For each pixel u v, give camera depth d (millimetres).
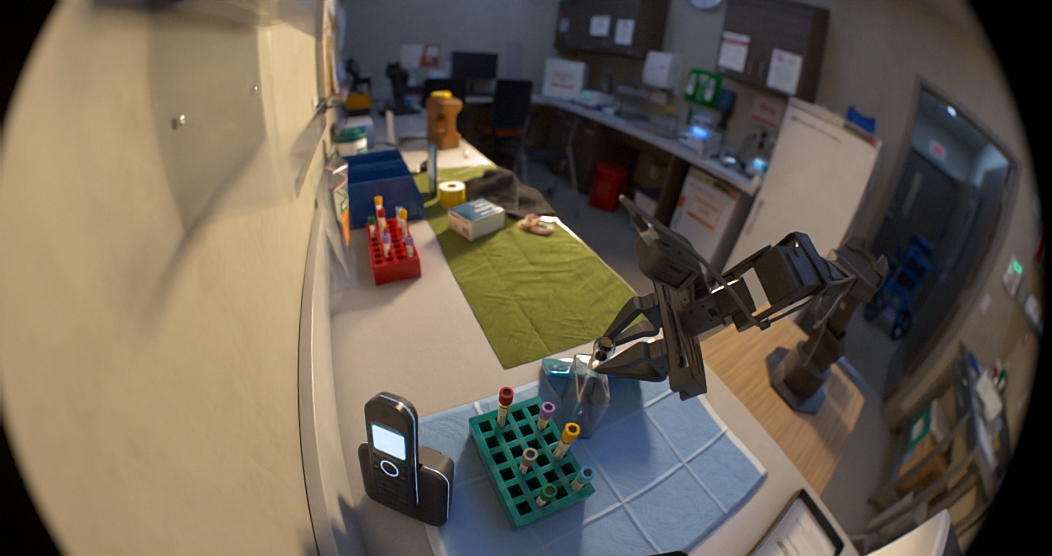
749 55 1513
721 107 2121
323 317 474
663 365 278
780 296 221
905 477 511
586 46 2978
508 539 287
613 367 311
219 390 146
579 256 766
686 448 387
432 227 813
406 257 625
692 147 2129
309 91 625
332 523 206
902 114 797
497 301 614
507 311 595
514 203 903
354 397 417
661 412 438
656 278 234
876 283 273
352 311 553
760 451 370
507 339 541
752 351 655
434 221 839
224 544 79
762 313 231
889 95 841
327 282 577
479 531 292
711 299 249
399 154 962
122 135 63
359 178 815
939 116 1031
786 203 1392
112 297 63
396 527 283
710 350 655
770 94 1749
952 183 1228
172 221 120
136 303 80
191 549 54
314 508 210
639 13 2213
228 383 161
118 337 63
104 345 52
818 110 1044
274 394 239
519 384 471
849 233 1237
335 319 531
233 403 159
